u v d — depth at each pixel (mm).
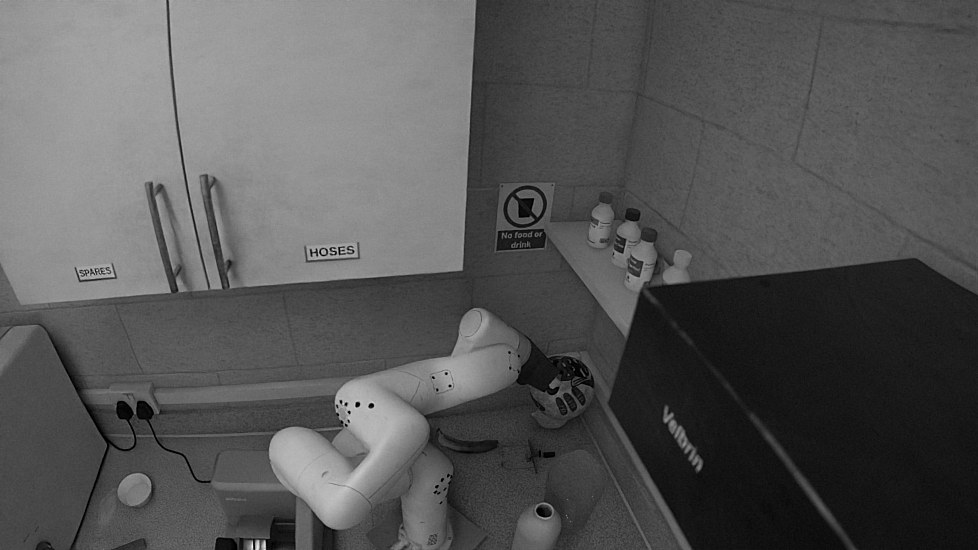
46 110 460
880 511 156
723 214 773
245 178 599
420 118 616
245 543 778
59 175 509
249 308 1055
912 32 376
